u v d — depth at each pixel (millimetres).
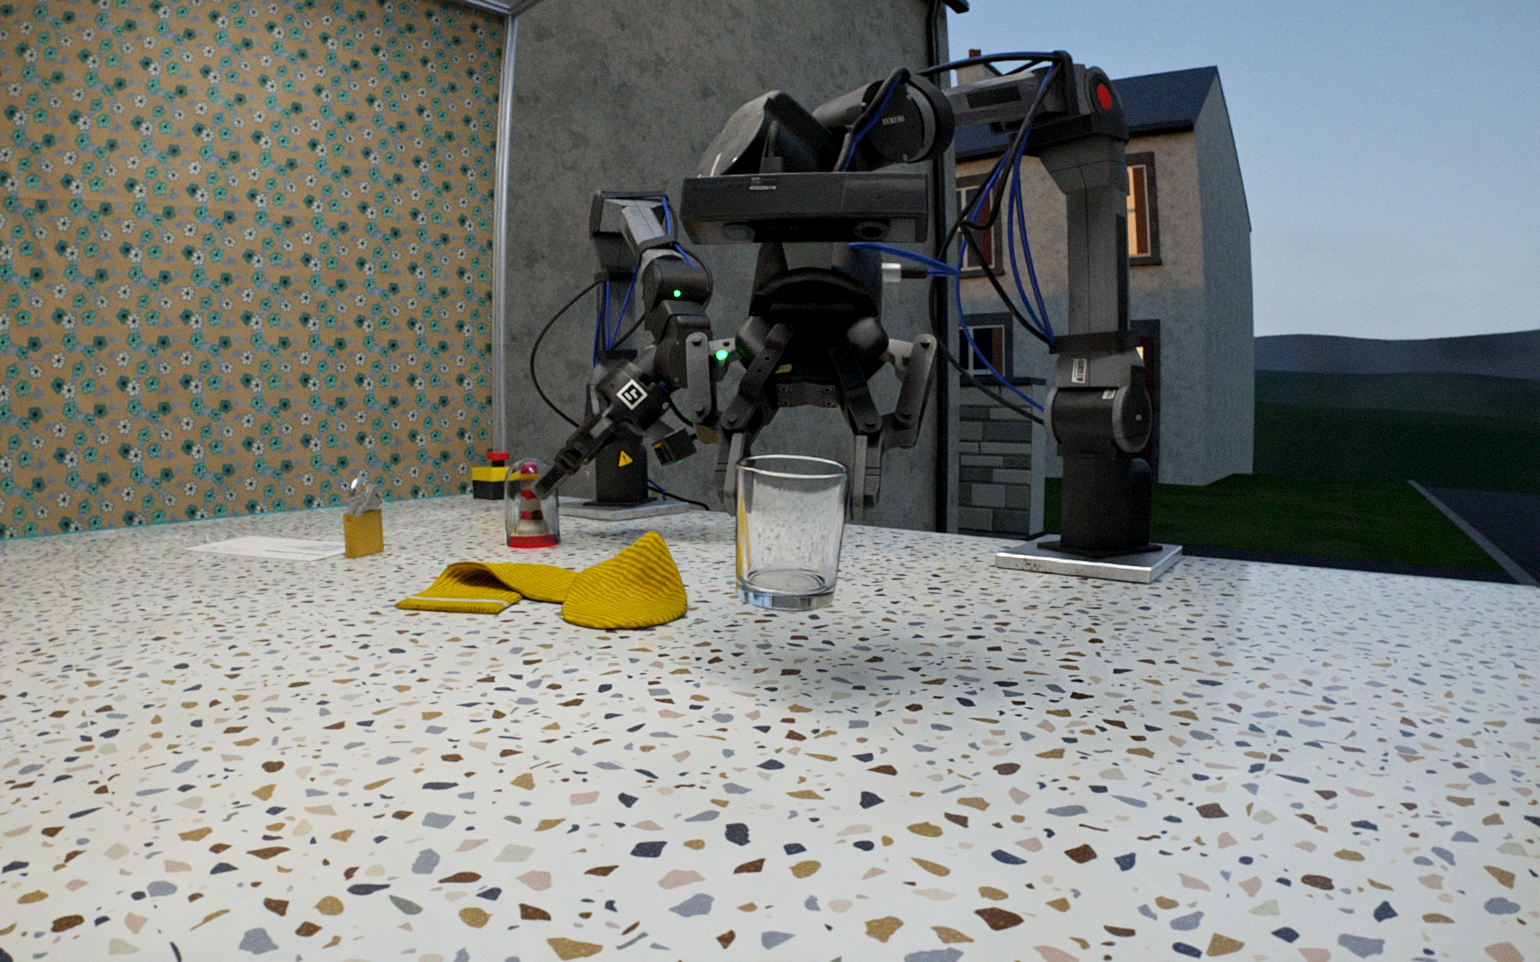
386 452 1282
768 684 399
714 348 440
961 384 6014
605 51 2584
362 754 296
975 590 610
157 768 259
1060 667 413
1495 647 376
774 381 417
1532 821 190
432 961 173
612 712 358
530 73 2365
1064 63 559
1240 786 257
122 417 935
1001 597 584
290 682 375
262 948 166
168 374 985
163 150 930
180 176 958
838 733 333
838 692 386
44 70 764
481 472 1324
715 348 440
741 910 204
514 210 2387
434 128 1284
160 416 981
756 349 428
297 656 420
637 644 470
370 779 274
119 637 429
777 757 309
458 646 457
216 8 945
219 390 1050
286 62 1055
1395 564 4242
